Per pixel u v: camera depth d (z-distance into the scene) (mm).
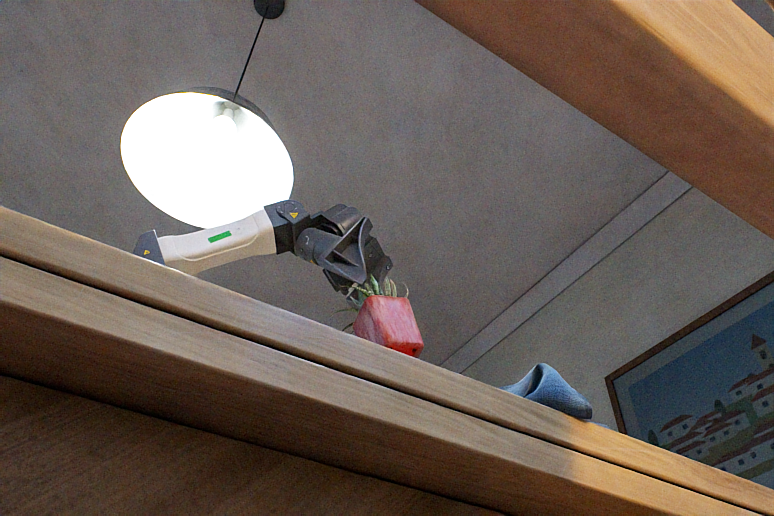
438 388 351
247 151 1536
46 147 2428
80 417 296
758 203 98
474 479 366
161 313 289
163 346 279
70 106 2286
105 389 301
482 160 2420
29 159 2474
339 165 2456
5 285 258
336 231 1004
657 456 422
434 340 3307
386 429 323
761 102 88
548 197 2550
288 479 333
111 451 294
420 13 1993
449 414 346
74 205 2652
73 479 278
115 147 2419
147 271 296
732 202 98
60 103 2278
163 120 1414
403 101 2234
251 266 2910
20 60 2153
